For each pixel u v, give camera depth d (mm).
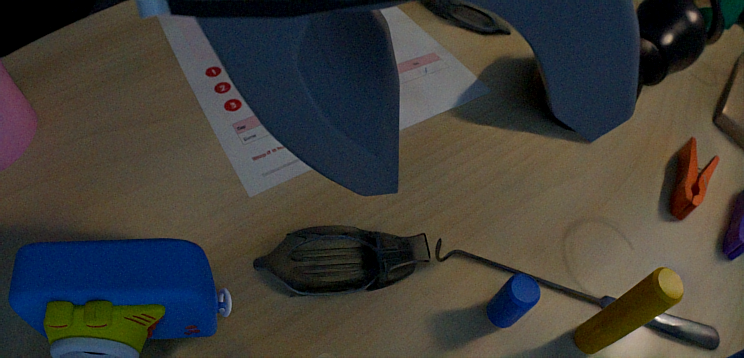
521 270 263
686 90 429
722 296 271
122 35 341
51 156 256
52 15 1058
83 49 324
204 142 284
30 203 233
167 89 309
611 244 285
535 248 274
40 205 234
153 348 201
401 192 284
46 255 151
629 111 111
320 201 271
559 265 269
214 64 331
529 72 387
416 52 376
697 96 427
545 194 302
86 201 242
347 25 134
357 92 126
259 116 105
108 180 254
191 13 79
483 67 379
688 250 292
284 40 86
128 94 300
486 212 285
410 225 271
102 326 144
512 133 334
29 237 219
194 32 353
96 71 310
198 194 260
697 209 320
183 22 360
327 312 230
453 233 272
